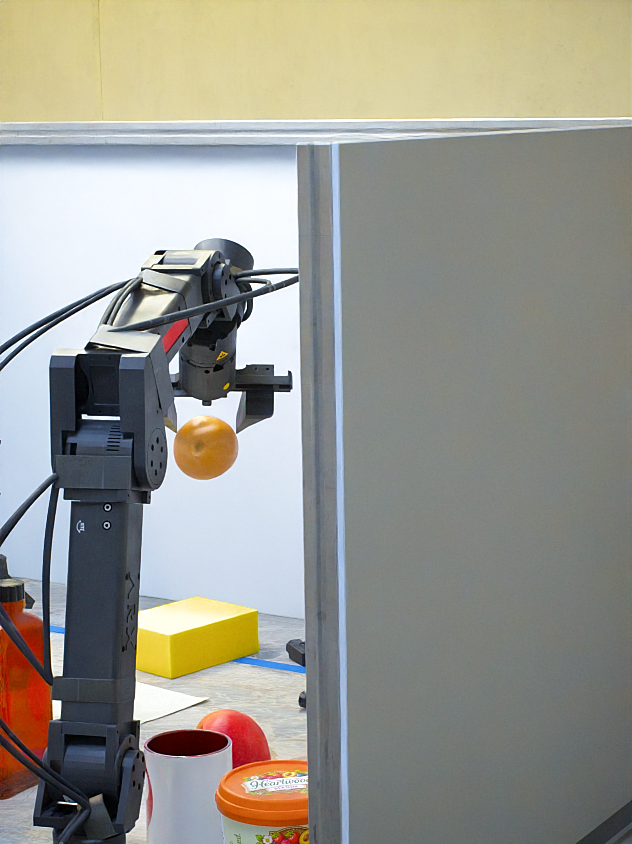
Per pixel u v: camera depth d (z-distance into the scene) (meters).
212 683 2.351
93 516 1.663
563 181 1.707
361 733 1.477
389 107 3.336
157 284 1.790
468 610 1.612
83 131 2.673
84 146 2.705
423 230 1.502
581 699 1.820
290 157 2.534
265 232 2.571
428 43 3.283
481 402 1.605
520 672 1.705
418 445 1.520
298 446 2.593
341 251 1.403
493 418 1.626
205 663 2.409
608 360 1.817
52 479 1.654
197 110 3.519
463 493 1.590
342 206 1.400
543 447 1.712
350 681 1.458
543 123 2.310
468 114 3.268
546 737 1.761
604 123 2.270
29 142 2.716
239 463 2.647
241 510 2.656
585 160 1.742
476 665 1.632
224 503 2.670
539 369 1.693
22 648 1.660
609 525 1.847
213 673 2.391
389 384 1.475
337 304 1.409
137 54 3.563
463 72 3.261
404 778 1.540
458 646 1.602
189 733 1.878
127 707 1.672
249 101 3.465
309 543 1.452
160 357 1.675
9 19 3.688
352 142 1.405
